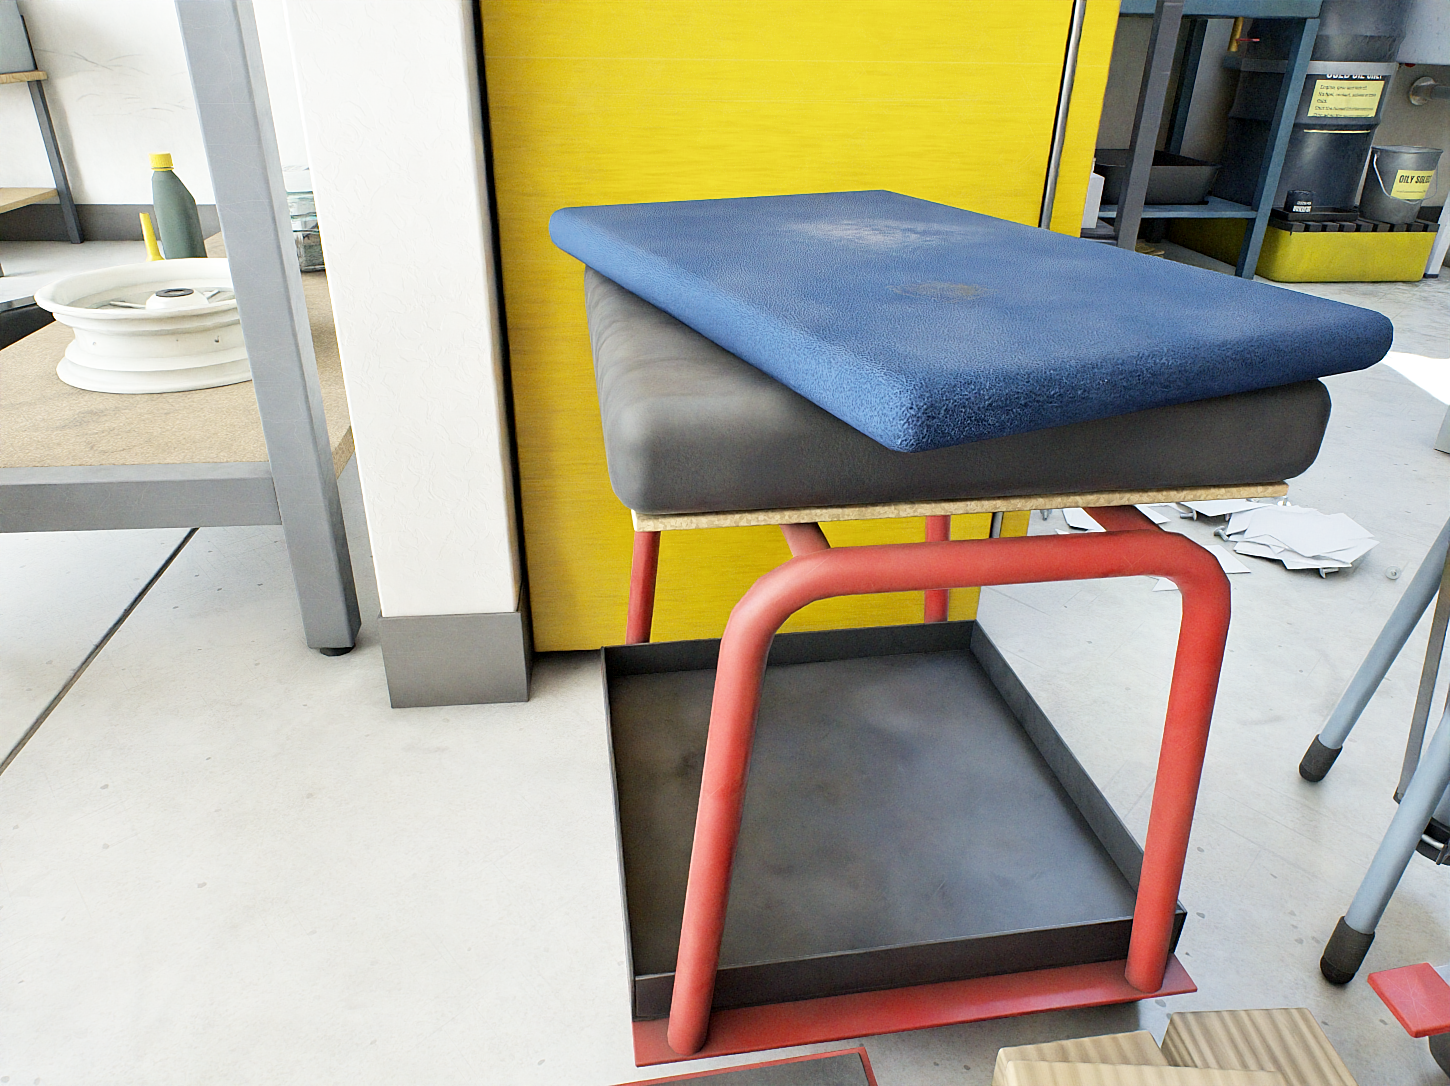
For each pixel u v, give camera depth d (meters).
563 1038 0.637
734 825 0.484
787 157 0.801
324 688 0.965
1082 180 0.836
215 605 1.097
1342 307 0.459
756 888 0.657
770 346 0.421
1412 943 0.716
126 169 2.771
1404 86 3.036
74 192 2.783
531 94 0.760
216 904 0.728
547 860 0.772
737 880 0.663
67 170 2.756
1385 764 0.892
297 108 2.746
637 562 0.829
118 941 0.698
